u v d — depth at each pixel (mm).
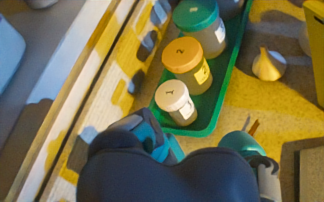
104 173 136
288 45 666
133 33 720
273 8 735
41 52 266
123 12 743
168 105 591
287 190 515
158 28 798
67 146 597
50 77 256
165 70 717
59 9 293
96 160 143
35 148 577
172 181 139
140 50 745
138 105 727
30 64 263
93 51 670
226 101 650
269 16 727
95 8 291
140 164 141
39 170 576
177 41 645
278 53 623
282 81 626
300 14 697
